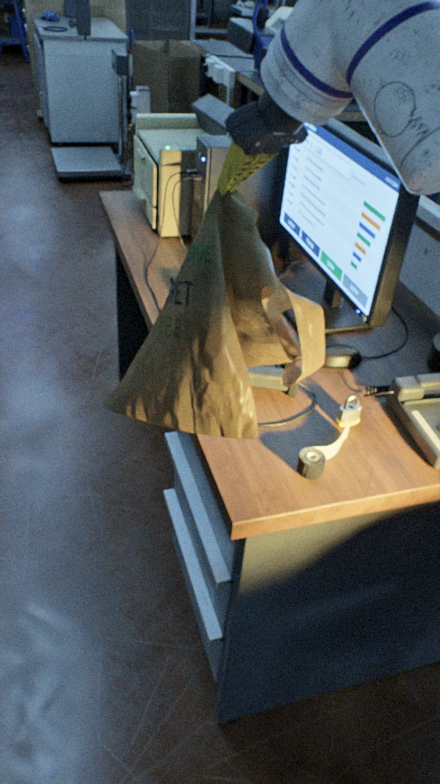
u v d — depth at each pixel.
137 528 1.863
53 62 4.167
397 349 1.358
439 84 0.504
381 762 1.391
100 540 1.817
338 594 1.218
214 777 1.340
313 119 0.640
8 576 1.697
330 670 1.415
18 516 1.864
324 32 0.562
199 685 1.498
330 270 1.350
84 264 3.203
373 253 1.176
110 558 1.770
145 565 1.760
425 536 1.184
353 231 1.237
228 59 3.345
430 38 0.509
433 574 1.285
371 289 1.198
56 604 1.641
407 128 0.522
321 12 0.555
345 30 0.542
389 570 1.221
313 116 0.636
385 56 0.521
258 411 1.153
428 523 1.159
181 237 1.747
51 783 1.307
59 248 3.328
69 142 4.816
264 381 1.181
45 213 3.686
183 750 1.379
